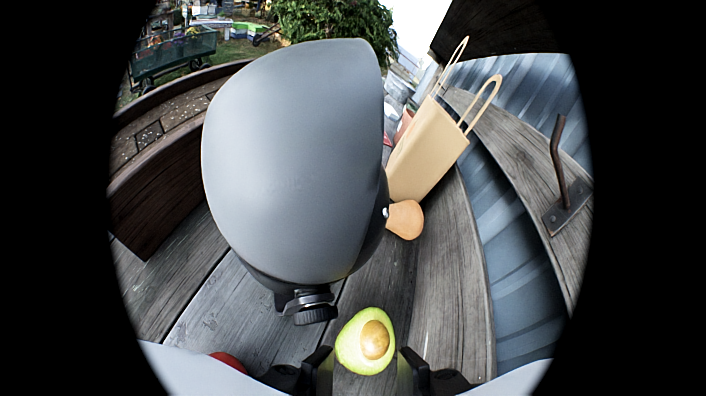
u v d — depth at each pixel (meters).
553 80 0.126
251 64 0.055
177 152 0.101
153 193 0.082
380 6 2.047
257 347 0.118
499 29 0.193
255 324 0.131
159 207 0.093
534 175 0.107
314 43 0.058
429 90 1.110
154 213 0.087
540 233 0.081
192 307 0.099
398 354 0.068
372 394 0.132
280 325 0.144
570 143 0.083
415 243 0.322
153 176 0.078
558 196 0.068
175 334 0.071
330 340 0.158
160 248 0.101
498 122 0.210
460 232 0.215
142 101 0.079
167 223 0.109
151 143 0.087
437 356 0.129
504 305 0.139
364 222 0.052
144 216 0.073
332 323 0.172
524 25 0.113
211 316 0.108
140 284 0.064
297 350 0.136
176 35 0.780
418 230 0.271
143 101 0.081
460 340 0.117
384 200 0.101
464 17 0.284
